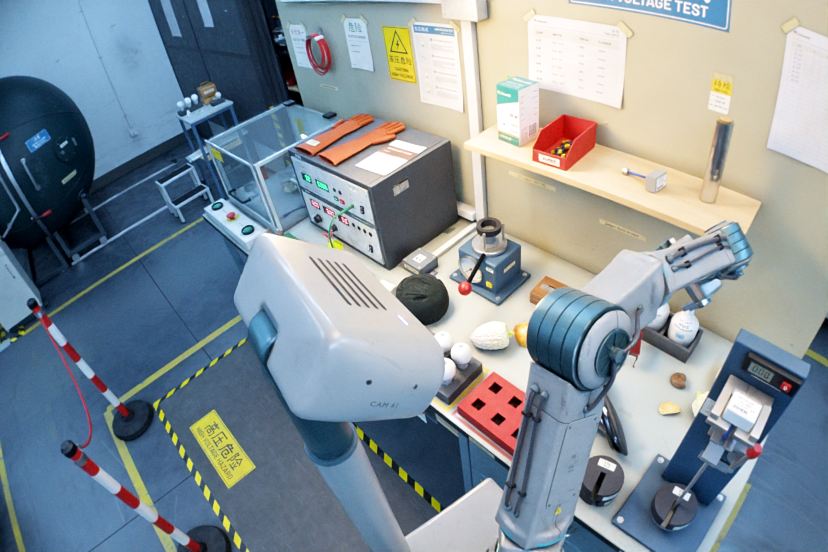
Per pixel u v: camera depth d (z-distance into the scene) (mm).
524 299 1520
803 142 815
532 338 516
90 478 2128
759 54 797
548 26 1166
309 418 293
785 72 768
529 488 538
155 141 5082
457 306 1546
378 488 510
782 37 732
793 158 856
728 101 917
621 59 1067
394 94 1816
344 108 2138
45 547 1824
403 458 2026
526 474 538
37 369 2800
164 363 2676
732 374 708
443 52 1499
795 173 869
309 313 292
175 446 2230
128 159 4947
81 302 3282
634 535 919
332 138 1779
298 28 2035
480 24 1327
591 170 1170
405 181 1589
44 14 3623
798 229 926
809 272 948
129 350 2805
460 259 1560
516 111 1243
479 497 880
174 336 2838
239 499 1973
